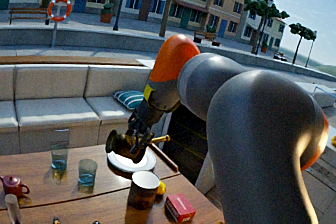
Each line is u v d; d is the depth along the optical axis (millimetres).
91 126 2195
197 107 471
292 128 261
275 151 245
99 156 1249
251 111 261
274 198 233
